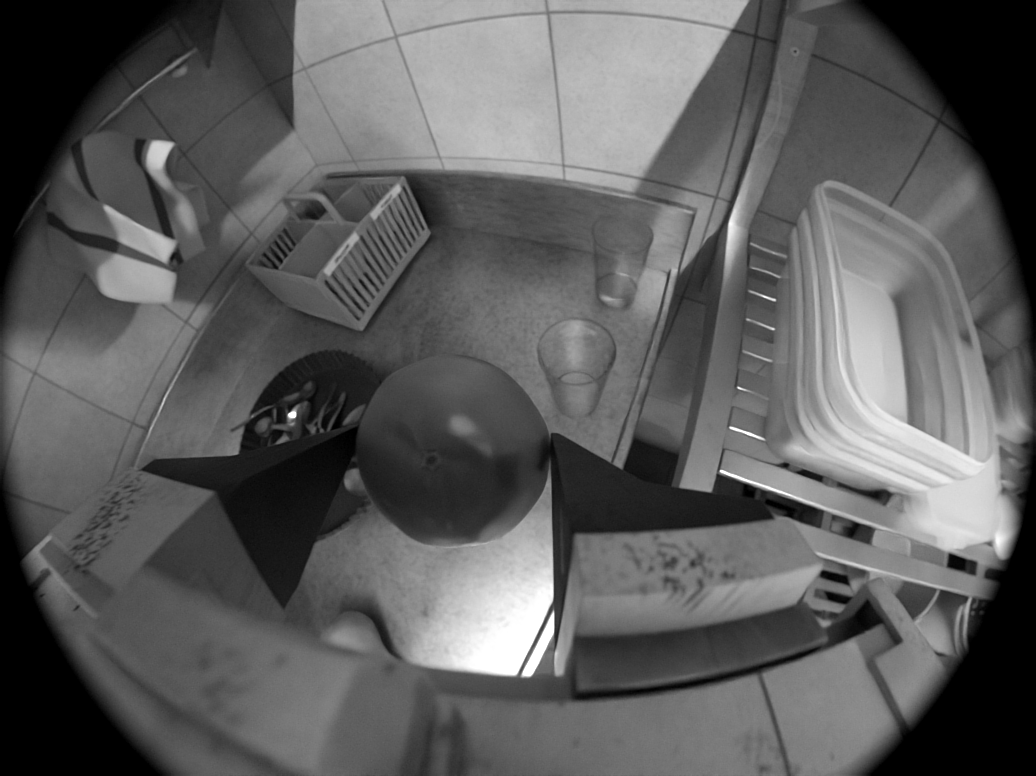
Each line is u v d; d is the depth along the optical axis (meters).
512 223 0.521
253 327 0.538
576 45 0.248
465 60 0.300
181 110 0.273
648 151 0.333
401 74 0.336
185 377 0.432
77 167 0.150
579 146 0.366
